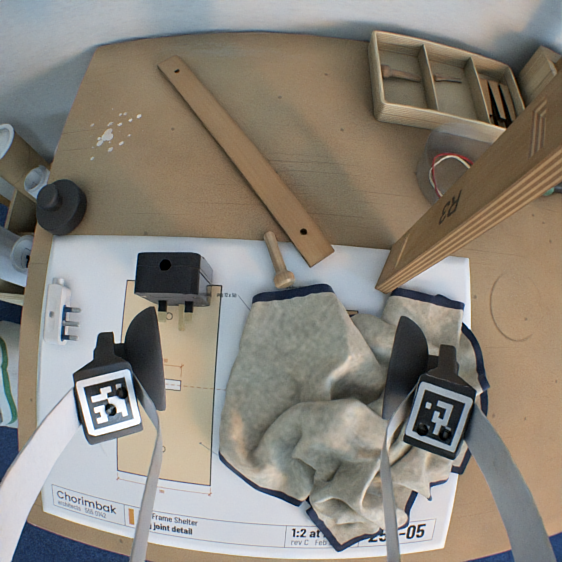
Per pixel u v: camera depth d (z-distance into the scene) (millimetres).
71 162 370
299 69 388
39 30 348
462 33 354
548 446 320
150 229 357
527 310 344
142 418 327
